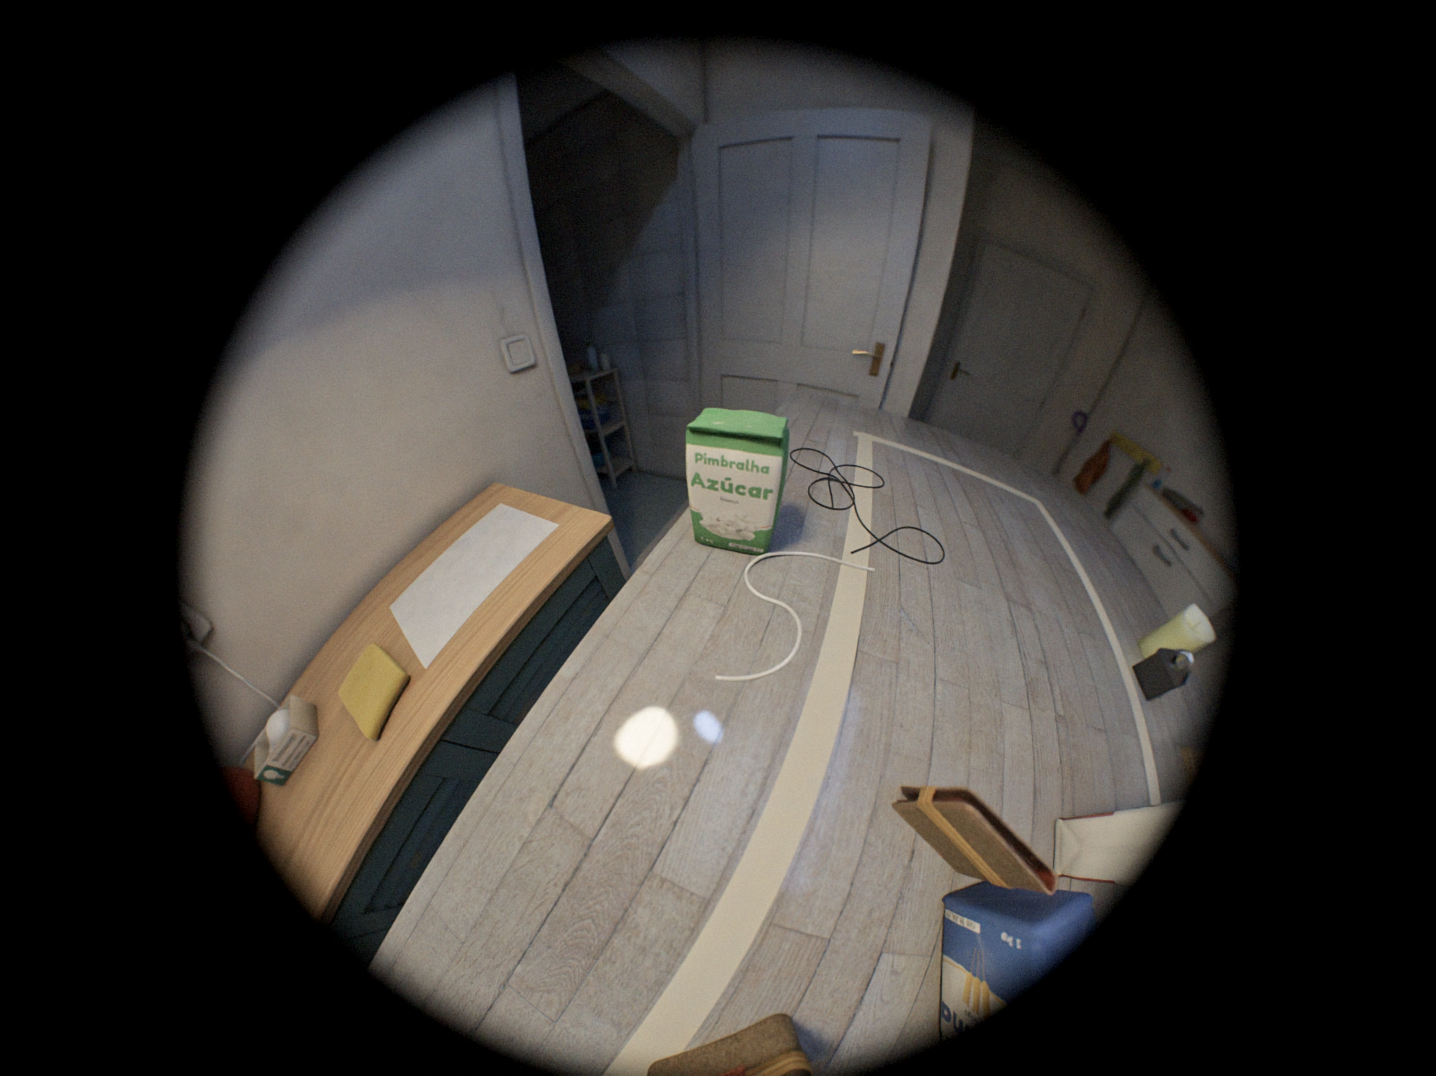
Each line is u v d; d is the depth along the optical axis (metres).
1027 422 1.333
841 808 0.162
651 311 1.192
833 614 0.287
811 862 0.136
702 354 1.238
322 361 0.145
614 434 1.985
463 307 0.312
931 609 0.283
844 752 0.193
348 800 0.112
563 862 0.134
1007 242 0.604
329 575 0.249
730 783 0.184
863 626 0.275
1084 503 0.496
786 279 0.803
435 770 0.206
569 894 0.116
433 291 0.246
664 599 0.308
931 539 0.366
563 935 0.092
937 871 0.109
